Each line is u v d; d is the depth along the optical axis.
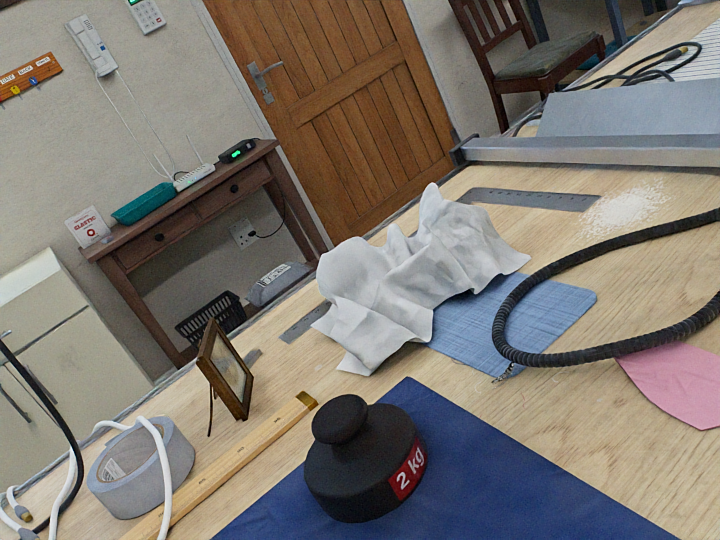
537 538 0.437
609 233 0.730
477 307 0.719
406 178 3.256
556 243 0.763
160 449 0.672
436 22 3.164
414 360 0.692
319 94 2.923
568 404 0.538
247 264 2.893
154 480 0.671
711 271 0.597
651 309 0.590
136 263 2.376
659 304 0.591
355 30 2.964
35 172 2.398
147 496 0.671
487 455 0.520
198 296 2.804
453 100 3.301
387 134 3.153
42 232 2.447
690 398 0.484
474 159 1.081
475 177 1.052
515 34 3.427
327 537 0.523
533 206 0.867
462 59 3.283
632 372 0.523
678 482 0.433
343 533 0.519
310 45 2.867
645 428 0.482
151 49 2.524
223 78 2.687
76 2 2.364
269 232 2.918
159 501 0.678
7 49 2.283
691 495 0.421
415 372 0.673
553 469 0.479
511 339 0.642
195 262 2.770
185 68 2.602
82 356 2.108
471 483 0.503
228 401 0.734
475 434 0.546
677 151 0.749
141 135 2.564
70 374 2.100
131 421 0.871
